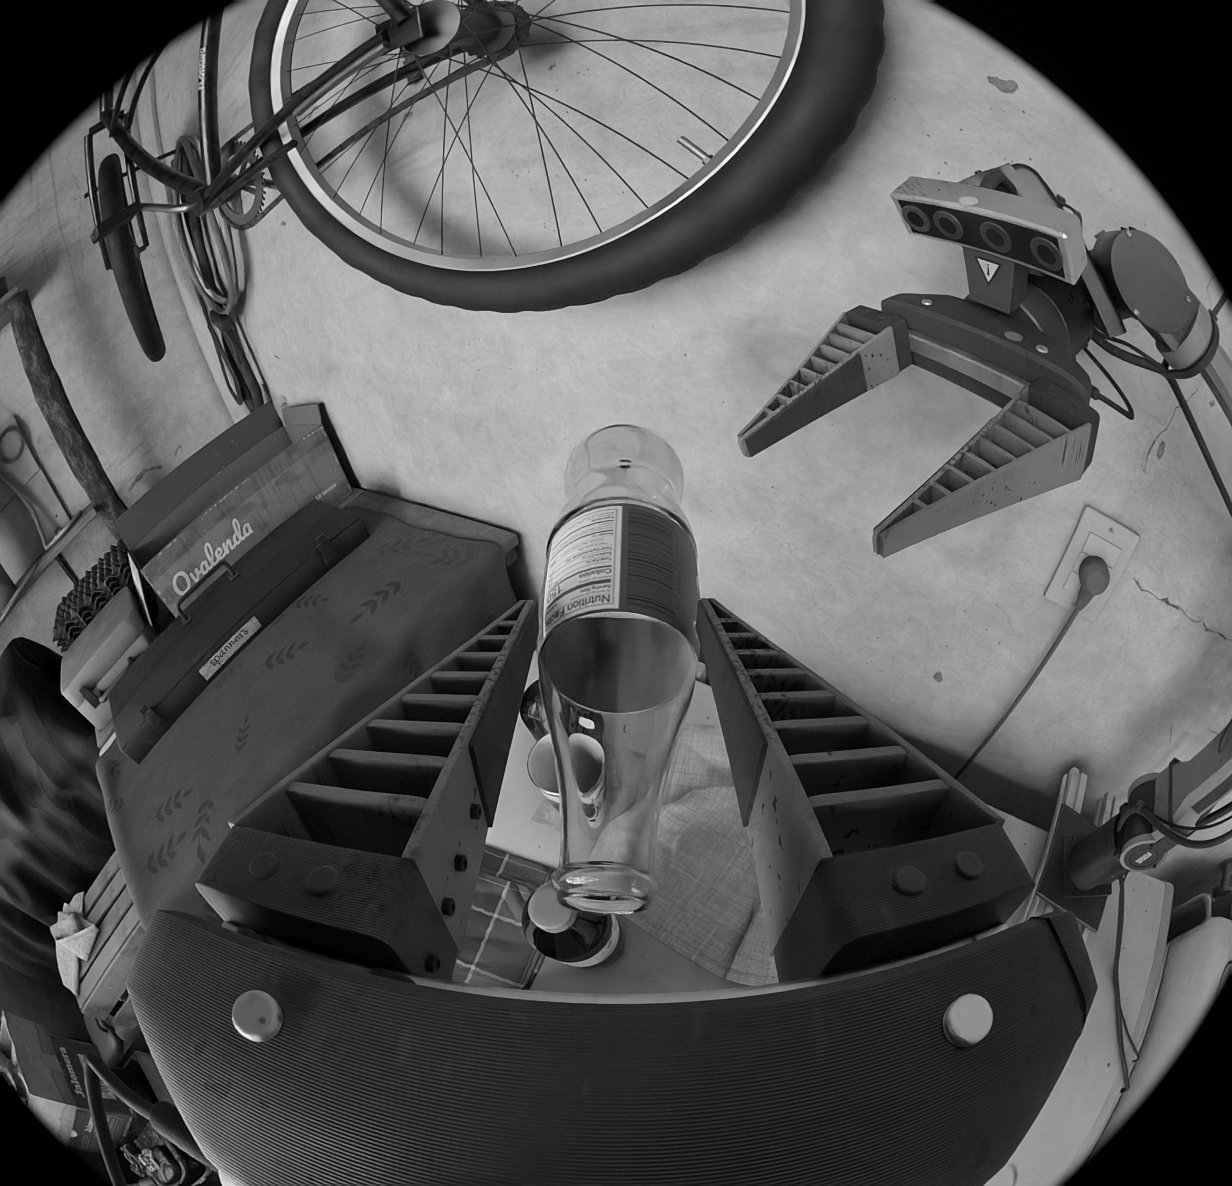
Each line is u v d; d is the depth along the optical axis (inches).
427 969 2.06
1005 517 13.33
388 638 28.24
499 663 4.18
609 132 11.16
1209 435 4.25
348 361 30.81
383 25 4.39
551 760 19.60
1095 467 9.30
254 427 39.15
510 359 22.97
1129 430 7.38
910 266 9.81
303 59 9.14
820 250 11.34
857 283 11.47
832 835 2.49
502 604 34.34
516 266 14.20
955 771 23.06
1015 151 3.94
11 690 21.98
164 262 32.74
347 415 36.42
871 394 14.13
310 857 2.08
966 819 2.16
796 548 21.21
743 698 3.55
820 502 18.76
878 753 2.71
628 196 13.26
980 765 21.40
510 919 17.88
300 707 25.15
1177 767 7.10
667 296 16.02
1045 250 2.85
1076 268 2.66
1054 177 3.61
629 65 8.23
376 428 35.22
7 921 15.39
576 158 12.66
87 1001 16.51
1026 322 4.58
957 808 2.24
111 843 29.34
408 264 15.37
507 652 4.40
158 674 25.16
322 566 33.78
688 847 19.01
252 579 29.92
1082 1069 5.55
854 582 20.30
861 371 6.78
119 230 13.11
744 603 25.76
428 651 29.63
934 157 6.20
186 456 50.29
